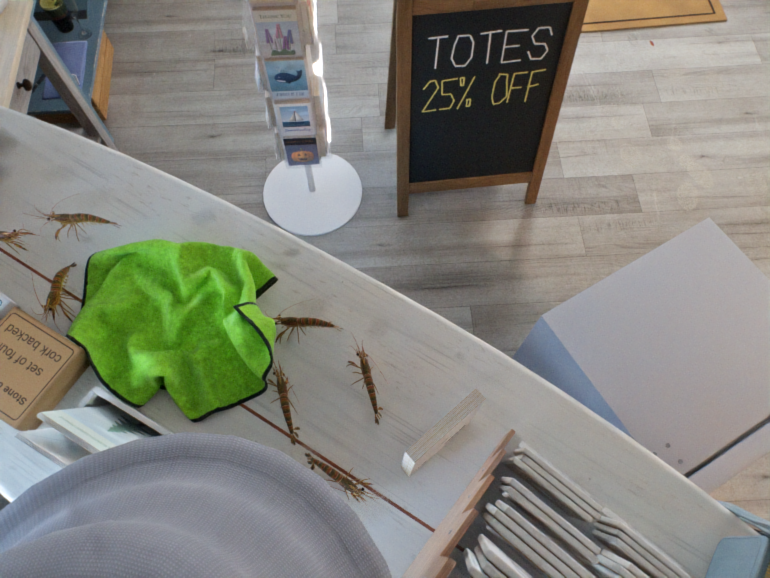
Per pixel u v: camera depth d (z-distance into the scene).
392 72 2.110
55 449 0.662
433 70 1.869
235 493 0.319
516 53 1.854
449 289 2.245
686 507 0.761
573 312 1.291
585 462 0.783
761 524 0.692
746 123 2.559
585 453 0.787
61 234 0.920
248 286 0.848
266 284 0.874
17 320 0.813
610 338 1.267
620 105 2.600
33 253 0.907
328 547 0.318
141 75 2.668
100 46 2.573
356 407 0.812
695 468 1.175
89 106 2.314
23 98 1.738
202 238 0.918
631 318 1.285
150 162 2.479
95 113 2.362
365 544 0.325
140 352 0.811
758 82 2.649
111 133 2.538
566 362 1.287
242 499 0.313
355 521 0.331
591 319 1.284
